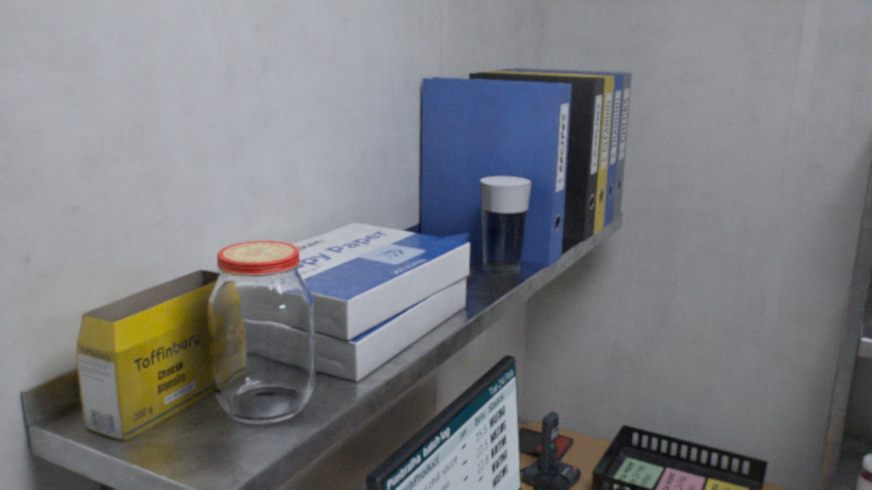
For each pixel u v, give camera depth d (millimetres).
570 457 1976
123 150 898
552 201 1369
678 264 1904
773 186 1760
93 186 870
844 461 1655
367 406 920
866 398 1768
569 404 2137
